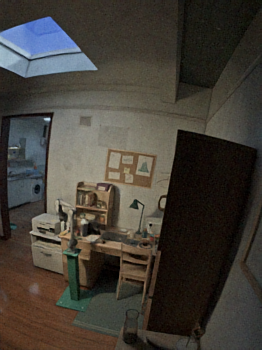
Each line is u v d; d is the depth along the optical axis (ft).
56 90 6.659
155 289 3.024
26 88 6.292
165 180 7.953
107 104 6.956
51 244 7.841
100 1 1.837
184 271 2.883
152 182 8.047
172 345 2.797
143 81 5.993
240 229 2.508
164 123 7.186
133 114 7.095
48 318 5.587
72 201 8.477
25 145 15.034
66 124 7.260
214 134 5.246
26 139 14.835
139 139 7.452
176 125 7.193
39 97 6.760
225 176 2.383
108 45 3.550
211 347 2.506
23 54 4.229
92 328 5.759
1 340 4.005
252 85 2.469
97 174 8.013
